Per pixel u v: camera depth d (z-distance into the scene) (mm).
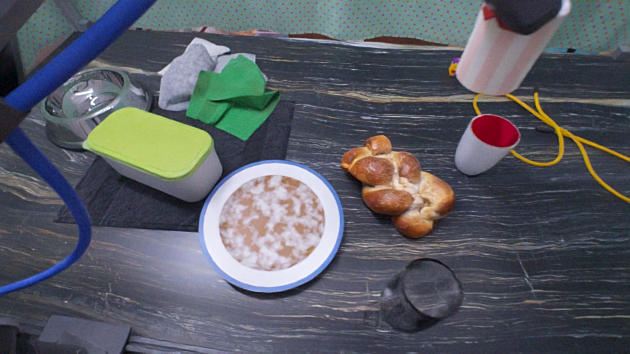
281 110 681
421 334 416
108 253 496
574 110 663
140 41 873
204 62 687
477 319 425
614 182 551
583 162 580
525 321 422
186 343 416
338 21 809
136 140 501
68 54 94
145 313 441
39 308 448
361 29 824
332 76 755
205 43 817
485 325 420
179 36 884
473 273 462
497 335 412
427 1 759
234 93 672
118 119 532
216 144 626
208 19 891
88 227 180
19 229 526
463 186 555
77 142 621
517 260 472
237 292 455
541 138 618
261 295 451
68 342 394
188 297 452
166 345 398
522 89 708
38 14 819
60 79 97
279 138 631
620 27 729
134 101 657
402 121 657
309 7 814
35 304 452
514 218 514
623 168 569
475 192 547
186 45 855
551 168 573
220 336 420
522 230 501
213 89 668
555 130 618
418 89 717
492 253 480
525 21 191
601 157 585
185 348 395
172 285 463
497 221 512
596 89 701
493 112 666
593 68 747
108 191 563
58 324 411
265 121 661
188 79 659
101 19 91
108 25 91
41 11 822
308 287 456
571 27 755
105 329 406
